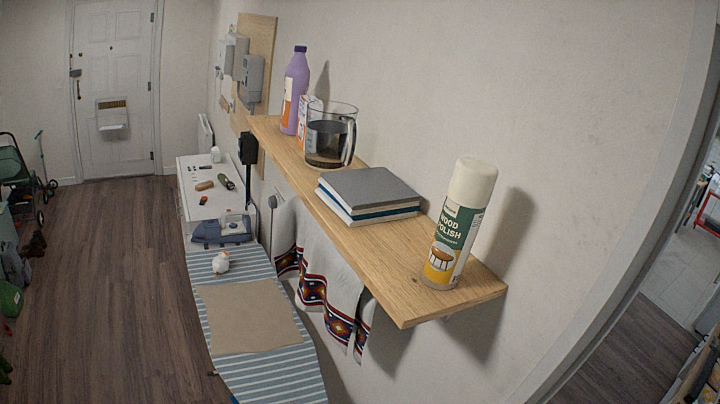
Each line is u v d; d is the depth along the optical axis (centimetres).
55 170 321.0
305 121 91.8
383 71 82.0
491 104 56.5
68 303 202.4
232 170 229.9
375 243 63.4
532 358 52.5
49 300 198.4
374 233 66.1
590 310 42.0
